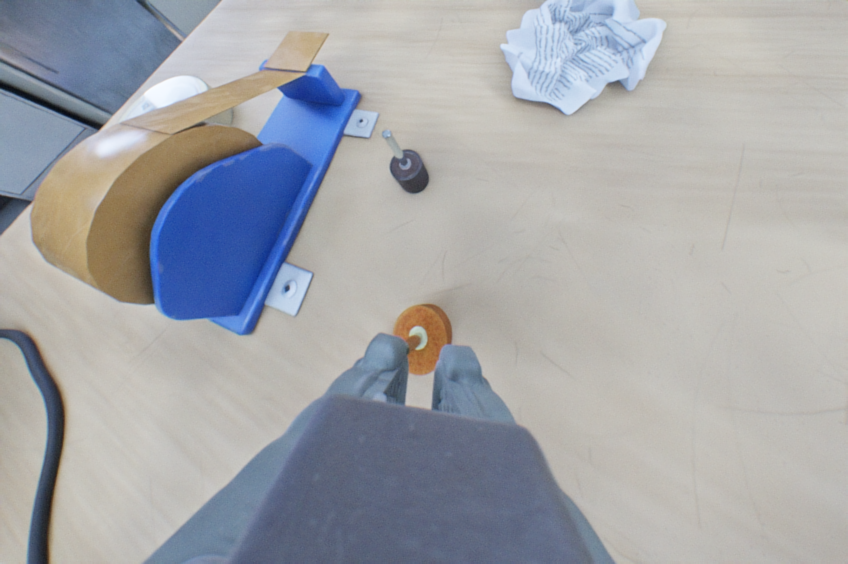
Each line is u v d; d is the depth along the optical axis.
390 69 0.320
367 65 0.331
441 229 0.219
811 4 0.261
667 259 0.182
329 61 0.348
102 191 0.134
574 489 0.141
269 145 0.208
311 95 0.285
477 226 0.215
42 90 1.315
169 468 0.175
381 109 0.292
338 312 0.202
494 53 0.303
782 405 0.143
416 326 0.163
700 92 0.237
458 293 0.194
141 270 0.151
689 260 0.180
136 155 0.144
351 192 0.250
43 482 0.178
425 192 0.237
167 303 0.156
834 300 0.158
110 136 0.159
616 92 0.252
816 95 0.218
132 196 0.143
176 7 1.682
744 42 0.253
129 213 0.143
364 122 0.279
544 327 0.176
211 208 0.172
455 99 0.281
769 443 0.137
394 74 0.315
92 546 0.163
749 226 0.183
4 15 1.108
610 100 0.249
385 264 0.213
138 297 0.152
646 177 0.210
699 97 0.235
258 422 0.178
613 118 0.239
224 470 0.170
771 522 0.126
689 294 0.171
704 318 0.165
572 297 0.181
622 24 0.251
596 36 0.269
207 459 0.174
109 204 0.135
